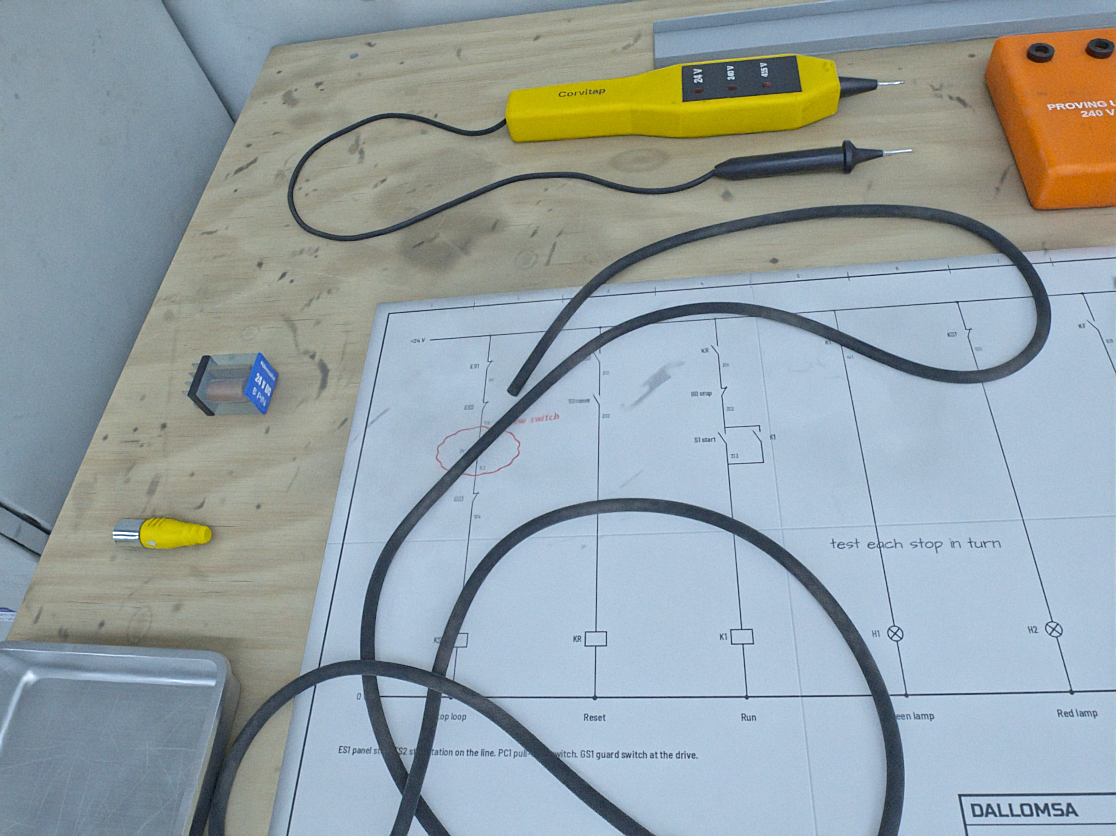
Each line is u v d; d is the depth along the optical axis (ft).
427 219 1.585
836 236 1.384
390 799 0.998
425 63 1.895
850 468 1.141
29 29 1.559
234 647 1.148
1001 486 1.088
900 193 1.415
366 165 1.715
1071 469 1.083
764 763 0.950
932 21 1.659
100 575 1.254
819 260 1.361
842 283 1.325
